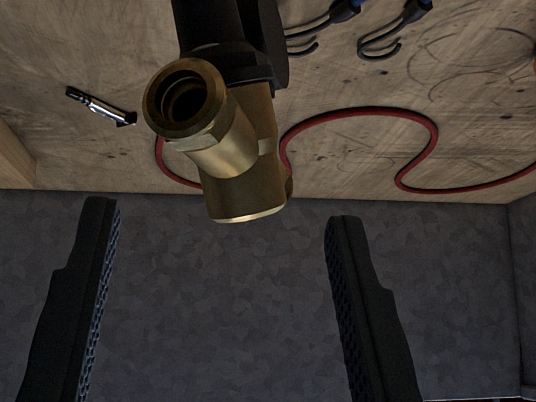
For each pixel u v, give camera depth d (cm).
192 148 22.0
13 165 57.8
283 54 34.6
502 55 42.1
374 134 59.3
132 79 46.2
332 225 19.3
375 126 57.0
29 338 76.8
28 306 77.8
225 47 24.8
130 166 70.4
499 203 91.1
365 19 37.4
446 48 41.2
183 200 84.6
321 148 63.8
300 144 62.4
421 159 65.4
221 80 20.7
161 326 79.7
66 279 15.3
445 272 87.5
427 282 86.7
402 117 52.5
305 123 55.0
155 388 77.5
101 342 78.0
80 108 52.1
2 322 76.8
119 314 79.3
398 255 87.1
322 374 81.1
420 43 40.5
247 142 24.0
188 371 78.7
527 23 37.6
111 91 48.5
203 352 79.6
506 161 68.5
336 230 18.7
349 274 17.2
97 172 72.9
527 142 61.6
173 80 21.7
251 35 29.8
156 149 61.9
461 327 85.7
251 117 25.1
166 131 20.7
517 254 87.9
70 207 82.0
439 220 89.5
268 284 83.3
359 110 51.9
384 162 69.0
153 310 80.1
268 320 82.0
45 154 65.4
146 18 37.2
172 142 21.2
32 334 77.0
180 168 71.3
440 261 87.9
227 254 83.5
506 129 57.7
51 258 79.9
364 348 15.1
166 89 21.8
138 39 39.9
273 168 26.4
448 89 48.2
